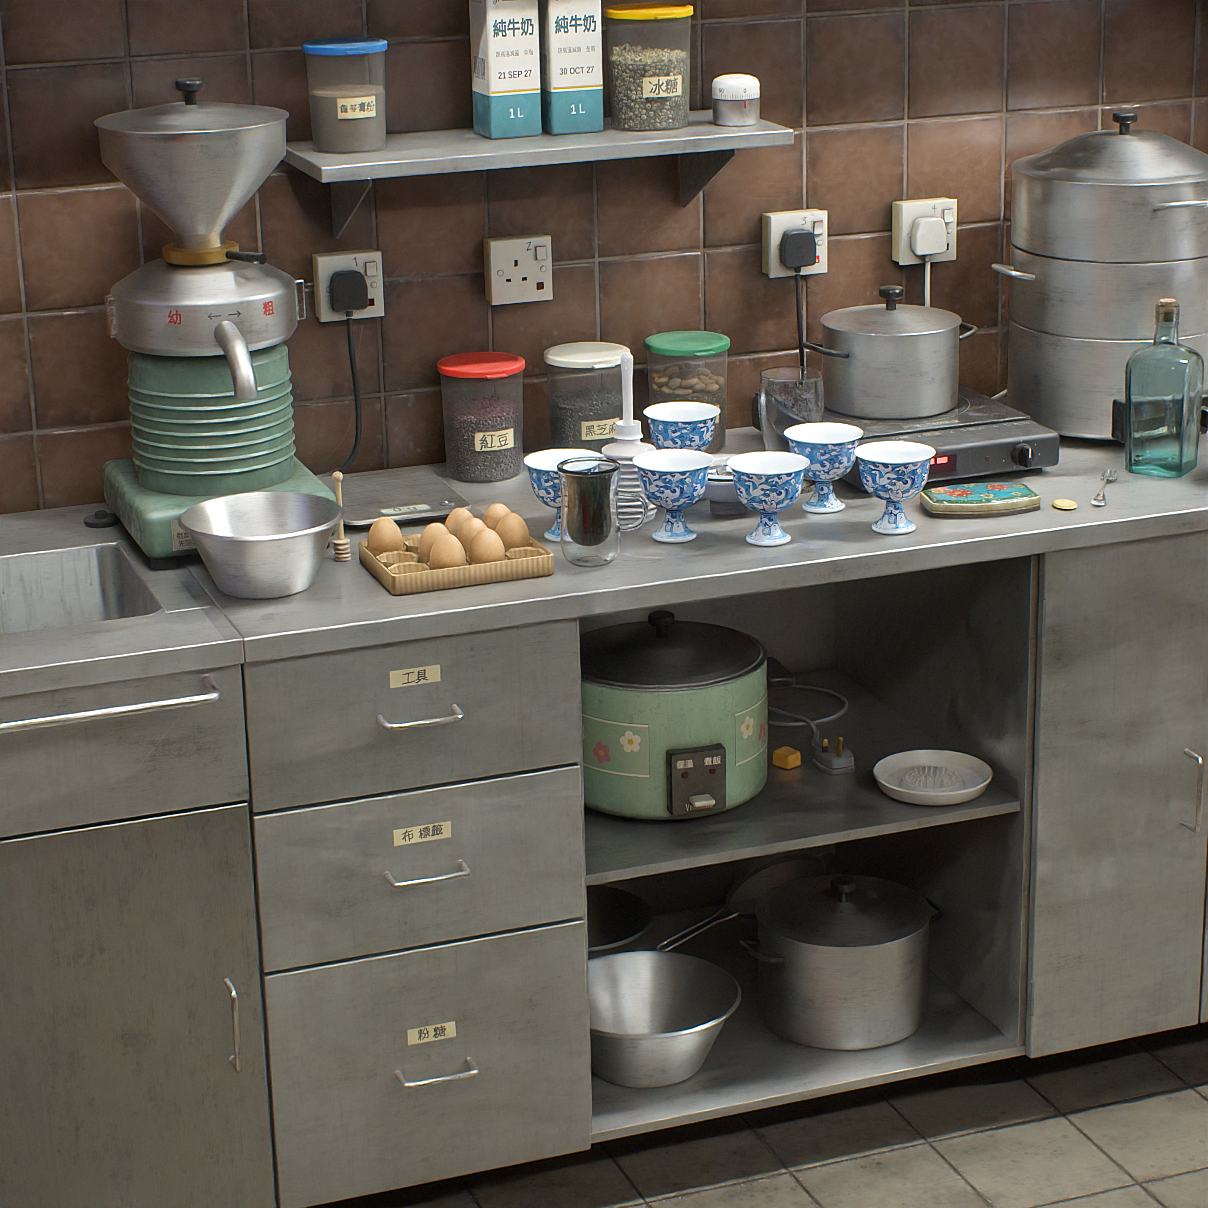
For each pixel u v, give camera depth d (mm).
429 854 3267
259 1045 3260
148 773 3113
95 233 3523
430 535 3279
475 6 3528
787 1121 3732
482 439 3649
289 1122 3304
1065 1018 3669
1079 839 3593
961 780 3605
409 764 3224
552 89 3550
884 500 3399
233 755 3143
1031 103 3938
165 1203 3277
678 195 3788
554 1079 3417
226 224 3344
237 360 3228
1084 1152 3635
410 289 3692
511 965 3349
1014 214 3794
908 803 3577
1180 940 3699
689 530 3409
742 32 3753
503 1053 3381
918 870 3900
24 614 3434
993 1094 3790
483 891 3306
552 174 3716
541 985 3372
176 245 3356
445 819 3261
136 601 3359
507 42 3514
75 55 3450
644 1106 3545
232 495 3319
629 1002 3731
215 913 3192
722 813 3559
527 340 3772
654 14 3529
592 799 3529
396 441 3747
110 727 3081
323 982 3266
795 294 3893
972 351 4020
